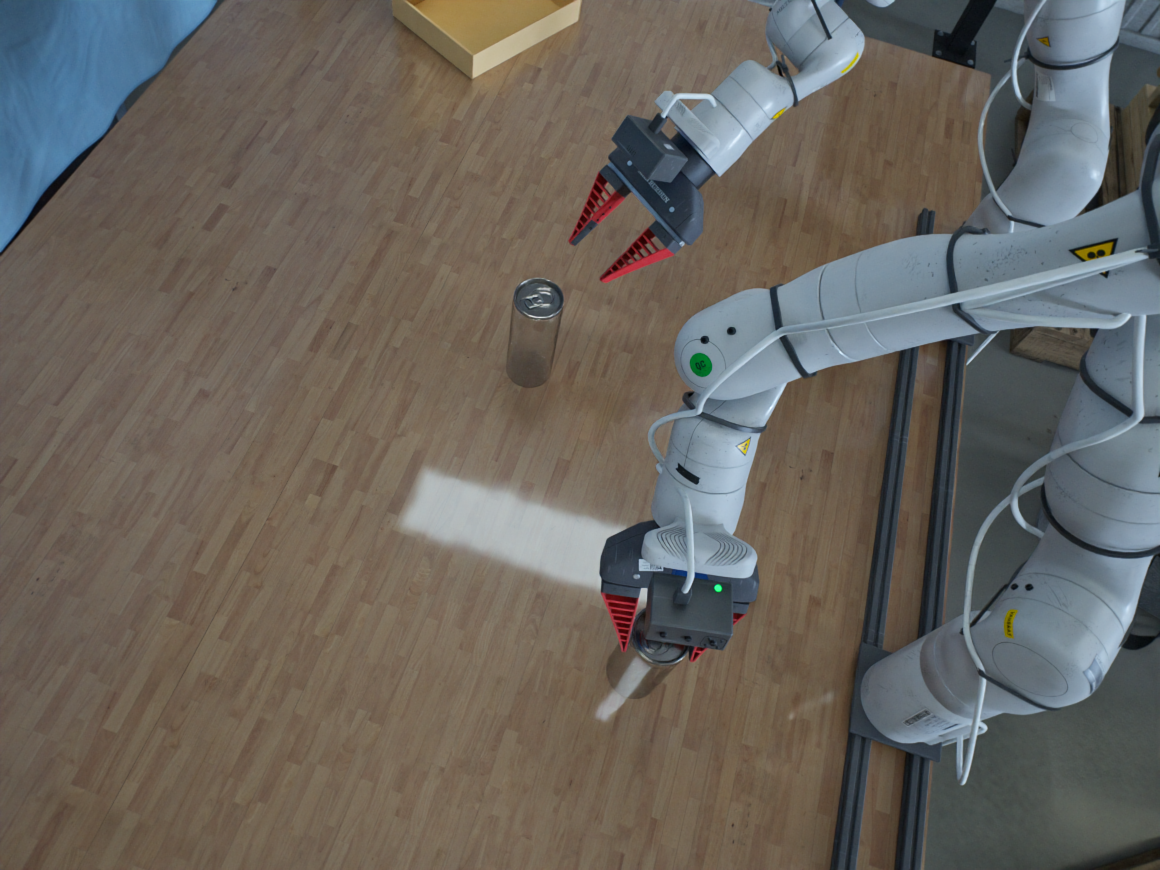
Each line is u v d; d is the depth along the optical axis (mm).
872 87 1532
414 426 1091
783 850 899
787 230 1336
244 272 1175
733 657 994
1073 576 702
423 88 1393
